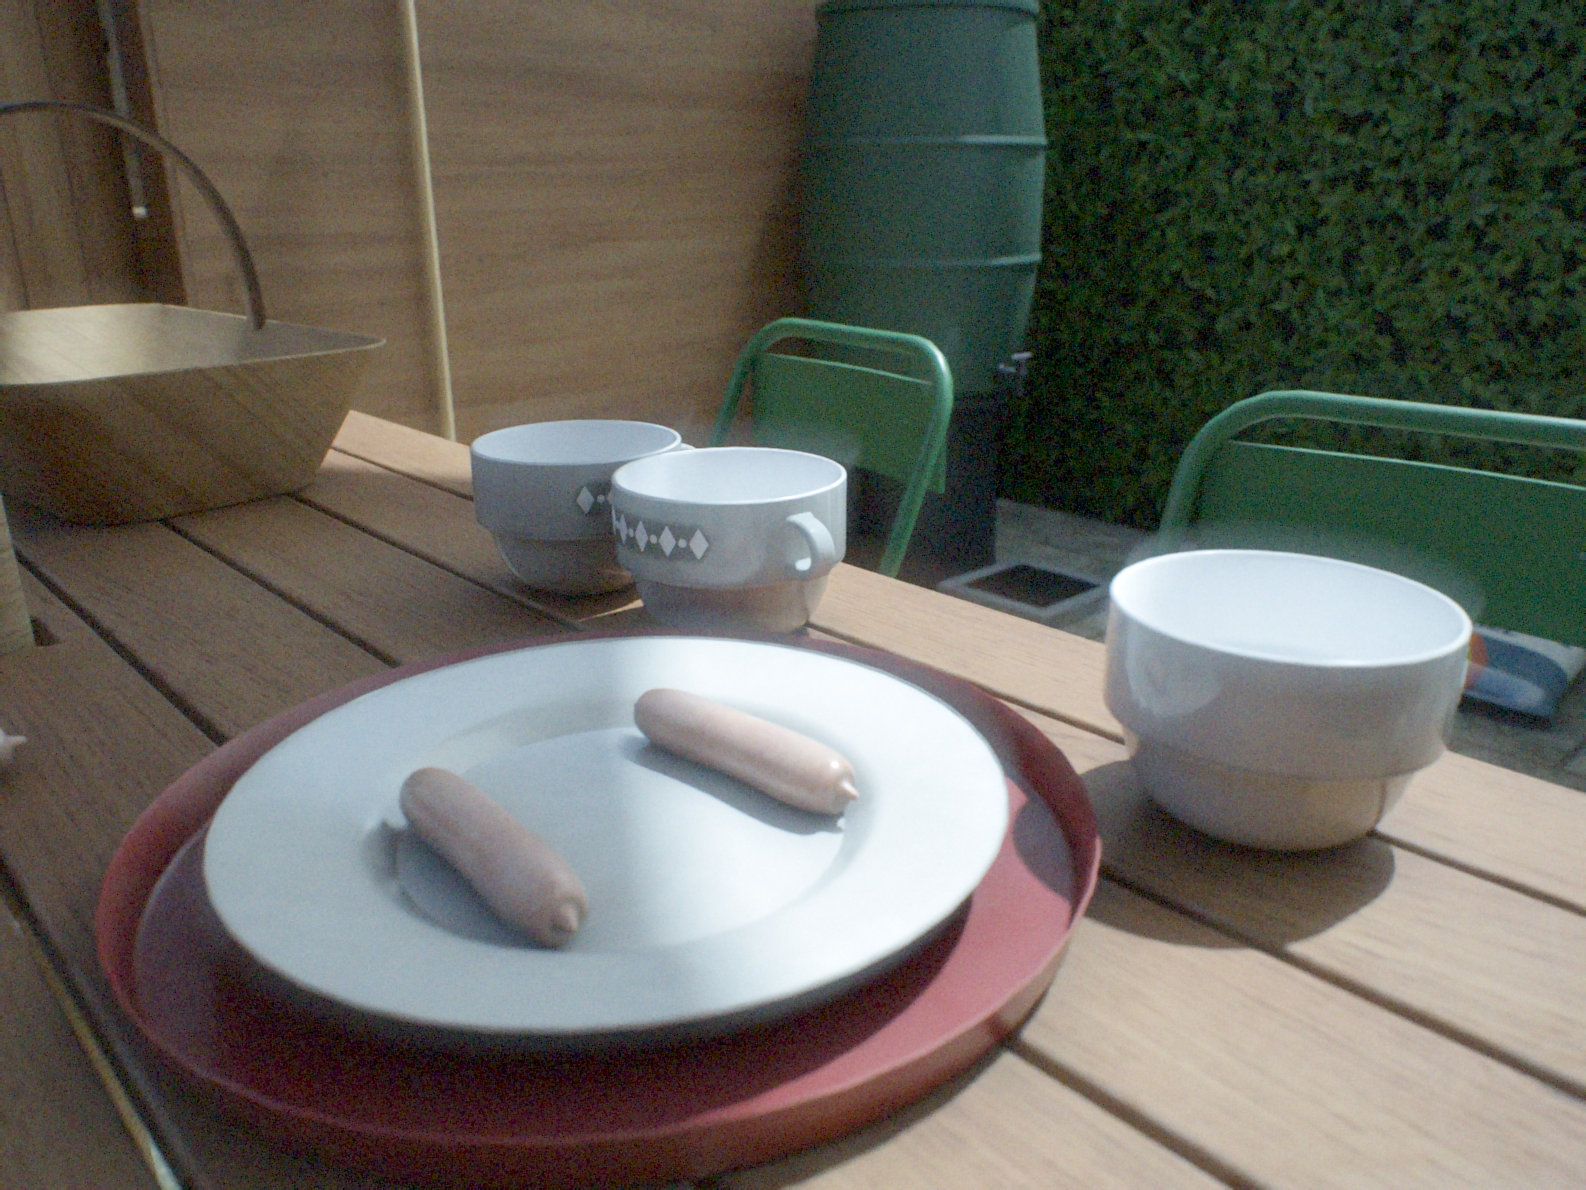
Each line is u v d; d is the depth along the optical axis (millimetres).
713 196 2840
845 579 723
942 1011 349
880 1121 311
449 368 2489
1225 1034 341
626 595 698
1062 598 2774
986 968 368
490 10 2371
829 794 426
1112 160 3234
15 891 430
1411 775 412
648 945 366
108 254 2125
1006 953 375
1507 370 2678
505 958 341
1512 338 2657
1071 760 500
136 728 534
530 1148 277
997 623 652
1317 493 1026
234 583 722
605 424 752
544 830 431
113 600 694
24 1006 355
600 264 2675
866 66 2554
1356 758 387
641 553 588
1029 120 2634
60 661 608
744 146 2867
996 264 2658
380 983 324
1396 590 456
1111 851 433
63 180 2030
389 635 639
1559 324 2585
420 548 788
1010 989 358
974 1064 330
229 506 890
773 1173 295
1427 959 373
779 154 2944
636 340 2788
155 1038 309
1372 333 2853
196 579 730
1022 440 3673
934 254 2617
